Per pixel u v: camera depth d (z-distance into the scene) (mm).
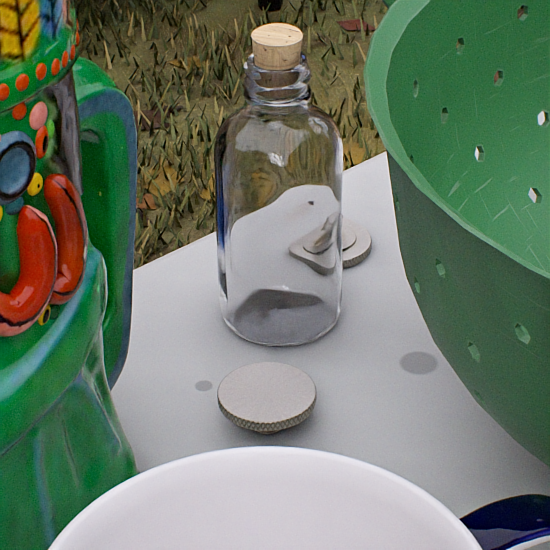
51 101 365
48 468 409
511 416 385
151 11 2462
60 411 409
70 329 394
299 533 353
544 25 504
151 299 544
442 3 466
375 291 546
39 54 355
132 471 447
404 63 446
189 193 2001
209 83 2246
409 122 453
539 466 471
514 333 363
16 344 384
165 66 2323
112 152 442
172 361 515
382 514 340
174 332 528
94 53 2353
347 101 2227
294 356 517
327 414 492
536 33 503
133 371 512
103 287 408
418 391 501
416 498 332
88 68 430
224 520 351
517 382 372
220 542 354
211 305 541
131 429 488
